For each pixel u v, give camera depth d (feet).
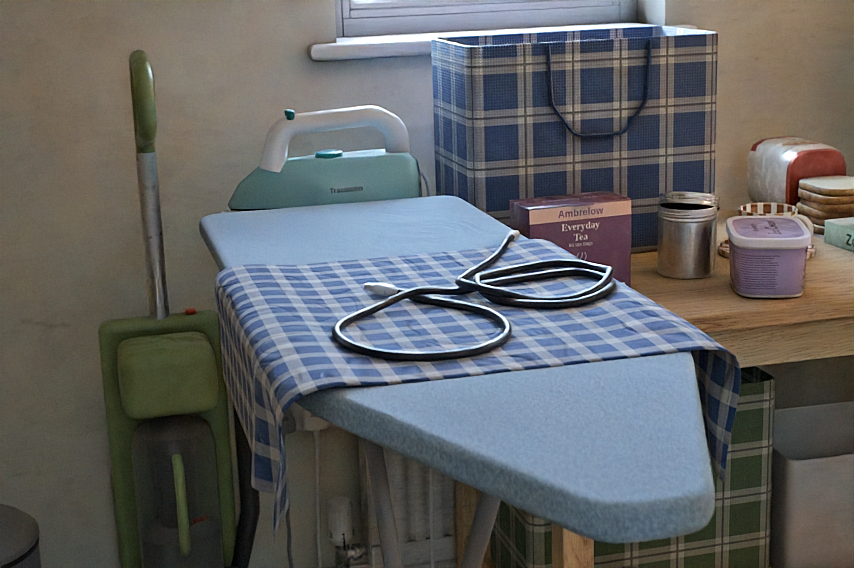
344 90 7.549
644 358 3.869
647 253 6.836
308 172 6.414
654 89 6.648
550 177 6.612
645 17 8.202
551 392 3.605
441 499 7.926
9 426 7.492
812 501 6.832
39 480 7.605
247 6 7.307
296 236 5.636
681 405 3.475
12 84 7.087
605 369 3.782
